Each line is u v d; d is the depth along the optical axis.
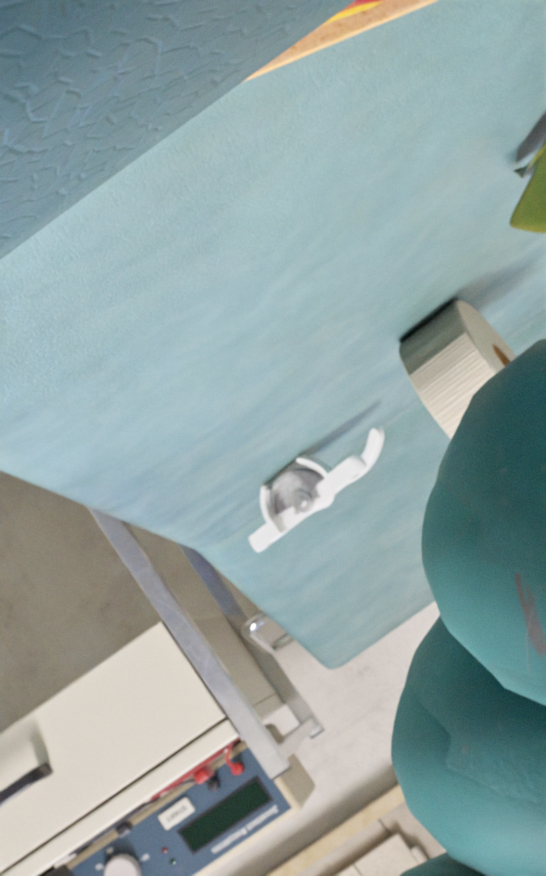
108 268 0.384
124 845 1.425
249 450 0.764
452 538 0.074
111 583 1.829
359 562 1.272
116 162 0.080
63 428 0.496
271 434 0.763
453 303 0.741
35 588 1.836
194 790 1.425
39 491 1.854
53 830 1.254
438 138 0.469
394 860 1.848
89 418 0.506
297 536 1.122
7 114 0.061
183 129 0.332
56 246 0.347
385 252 0.563
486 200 0.592
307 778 1.556
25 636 1.828
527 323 1.010
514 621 0.071
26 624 1.830
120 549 1.276
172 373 0.523
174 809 1.421
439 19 0.372
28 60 0.057
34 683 1.818
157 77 0.070
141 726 1.257
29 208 0.075
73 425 0.501
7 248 0.089
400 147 0.451
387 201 0.498
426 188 0.515
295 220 0.451
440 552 0.074
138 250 0.386
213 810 1.419
